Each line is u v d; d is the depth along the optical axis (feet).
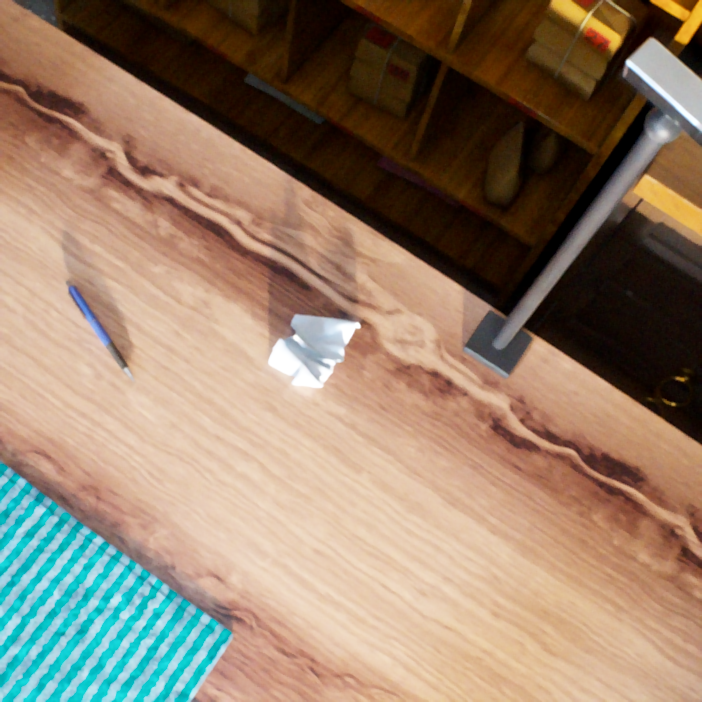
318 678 2.945
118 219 3.453
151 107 3.659
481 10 4.825
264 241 3.505
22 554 2.942
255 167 3.622
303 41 5.717
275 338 3.364
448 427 3.331
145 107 3.655
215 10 6.049
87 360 3.231
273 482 3.165
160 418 3.191
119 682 2.841
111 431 3.149
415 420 3.323
